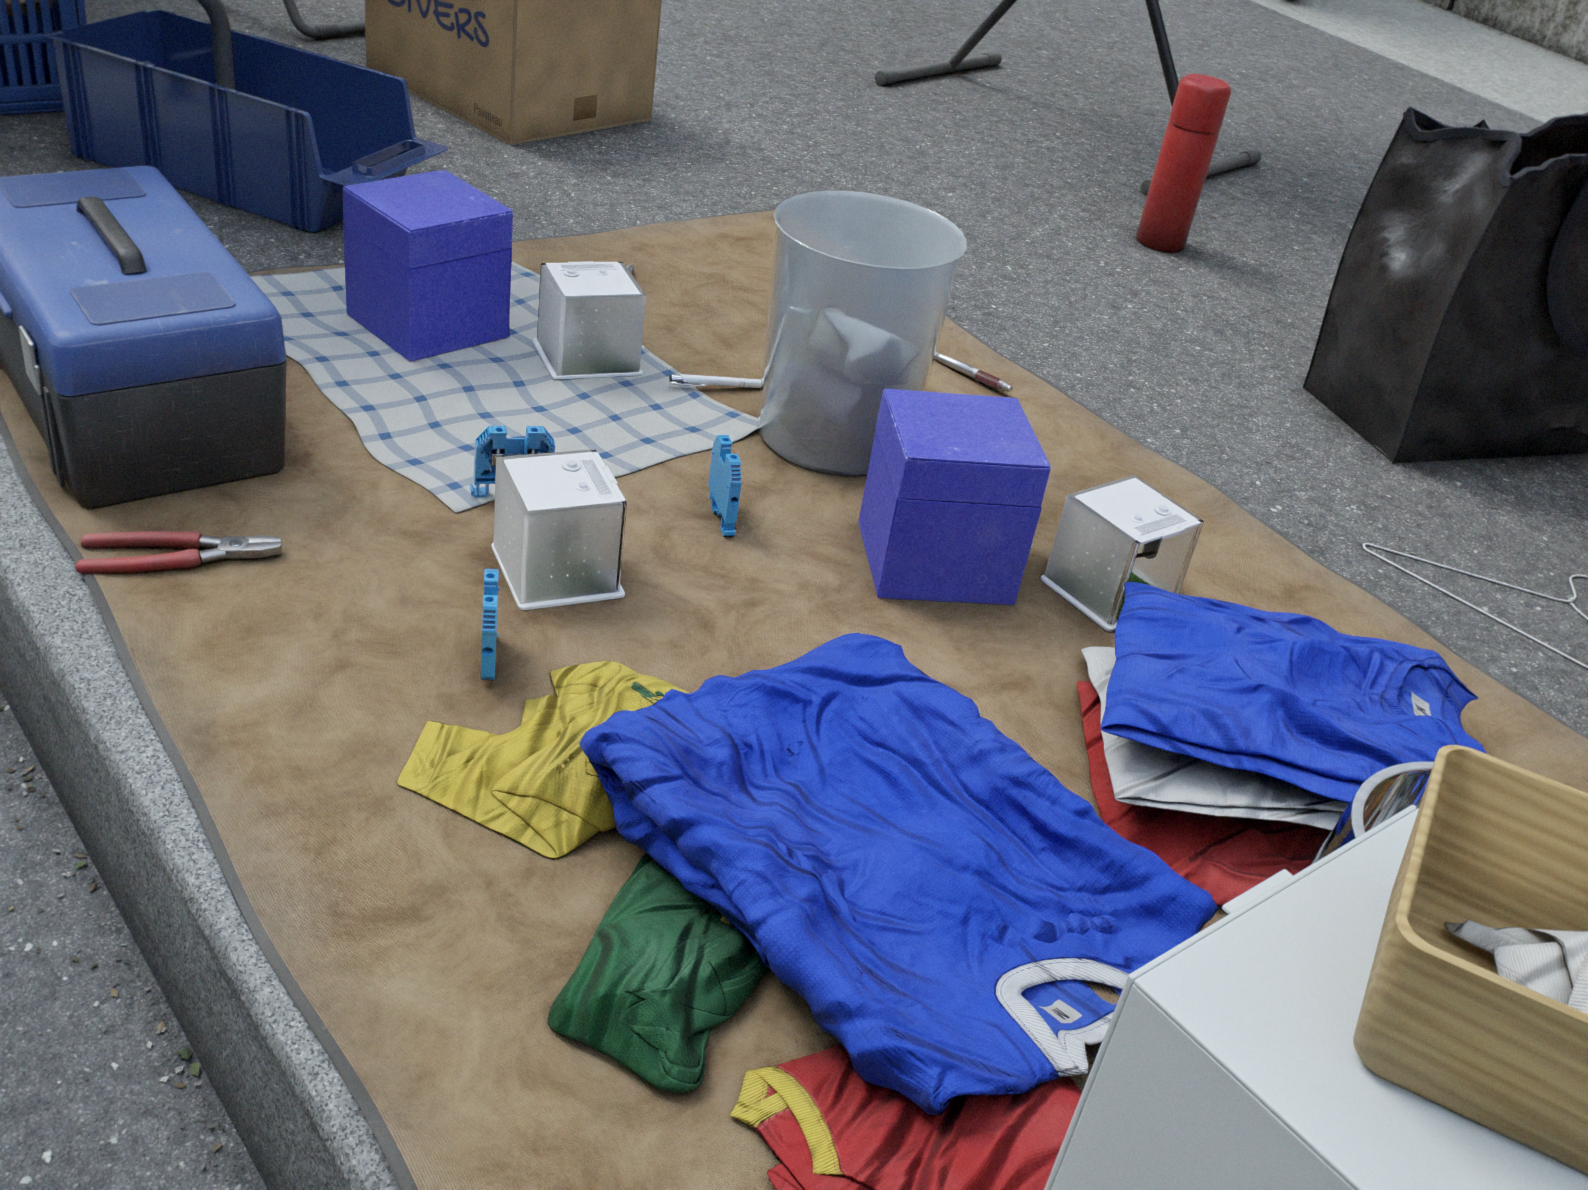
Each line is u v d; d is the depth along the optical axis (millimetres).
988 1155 930
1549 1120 528
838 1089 986
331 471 1533
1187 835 1223
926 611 1479
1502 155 1757
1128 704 1214
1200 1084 570
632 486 1592
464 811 1162
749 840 1069
